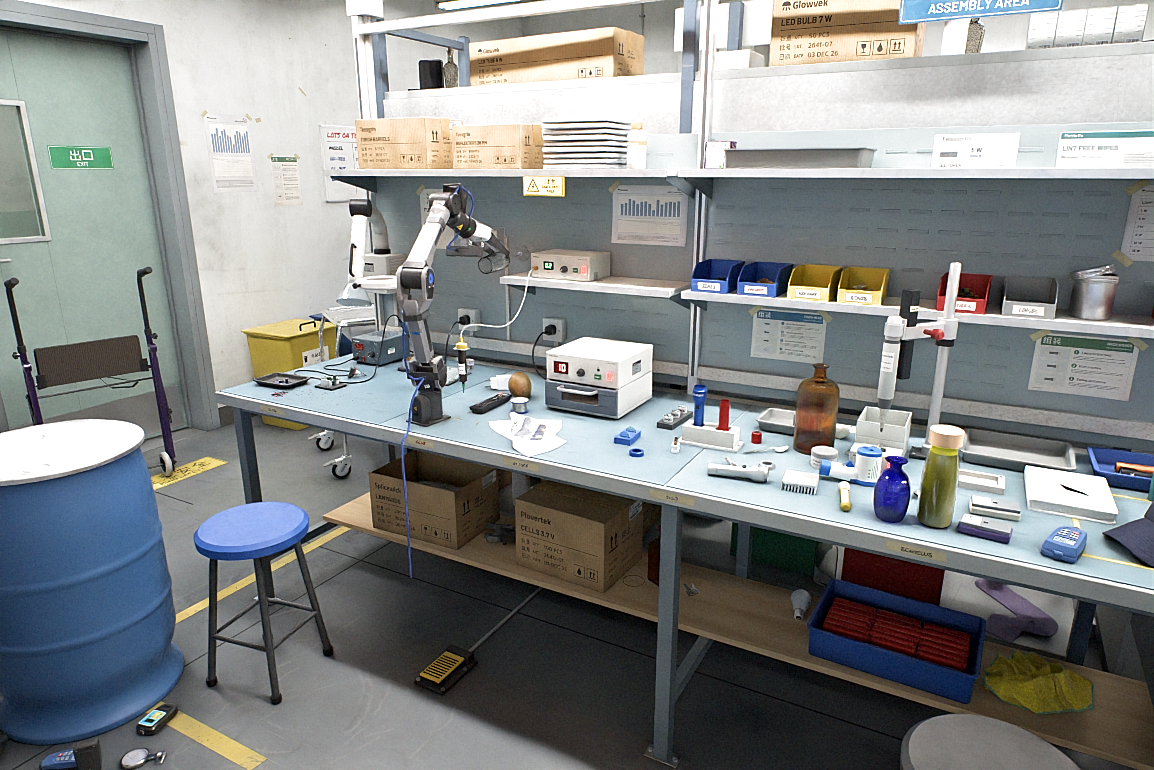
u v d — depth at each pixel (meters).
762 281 2.079
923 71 1.919
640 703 2.113
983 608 2.342
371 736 1.990
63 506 1.832
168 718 2.036
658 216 2.261
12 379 3.553
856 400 2.112
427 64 2.852
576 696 2.142
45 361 3.278
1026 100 1.829
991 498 1.537
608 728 2.019
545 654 2.328
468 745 1.959
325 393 2.347
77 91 3.628
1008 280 1.848
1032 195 1.789
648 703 2.113
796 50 2.176
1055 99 1.801
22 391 3.598
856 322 2.059
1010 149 1.645
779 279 1.994
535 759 1.912
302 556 2.206
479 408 2.141
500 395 2.261
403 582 2.736
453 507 2.516
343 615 2.533
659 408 2.199
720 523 2.908
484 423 2.069
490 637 2.413
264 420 4.447
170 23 3.821
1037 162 1.768
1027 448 1.869
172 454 3.680
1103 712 1.792
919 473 1.726
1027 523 1.481
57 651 1.893
